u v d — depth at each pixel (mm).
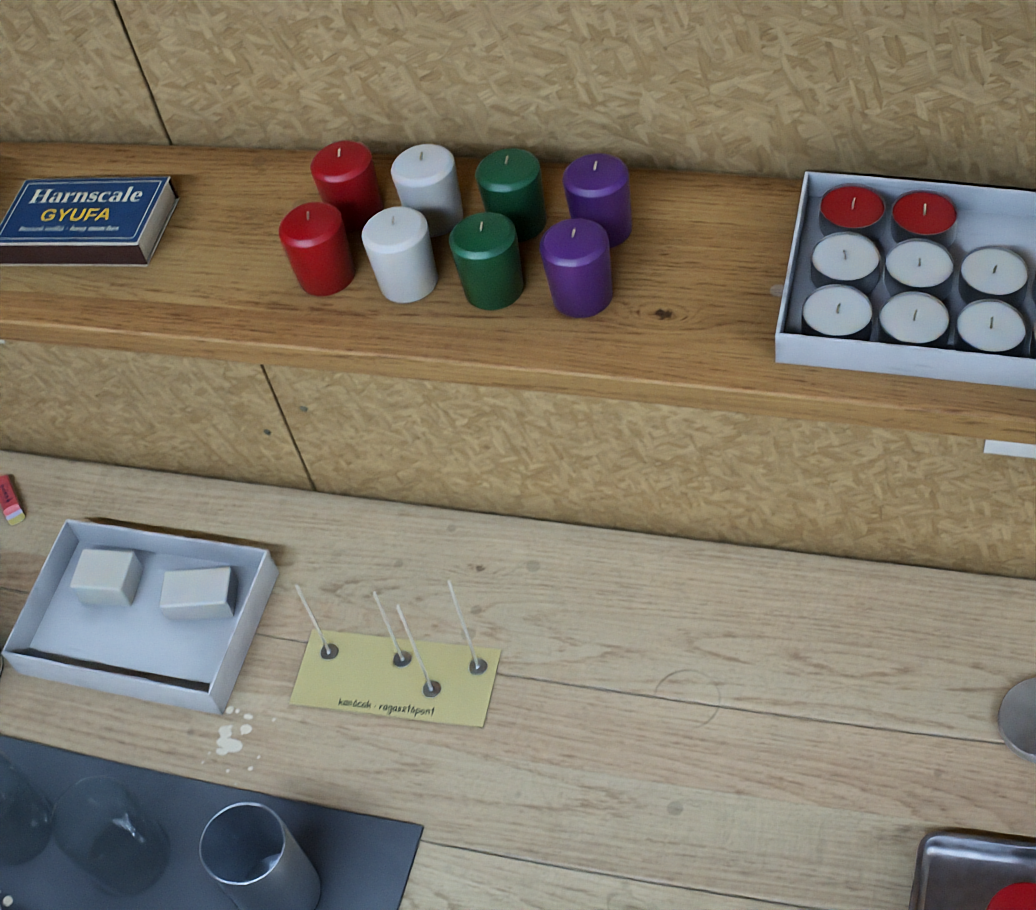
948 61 766
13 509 1312
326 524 1260
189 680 1176
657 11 792
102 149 984
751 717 1086
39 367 1245
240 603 1217
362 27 854
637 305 815
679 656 1129
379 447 1209
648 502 1174
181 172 953
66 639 1219
